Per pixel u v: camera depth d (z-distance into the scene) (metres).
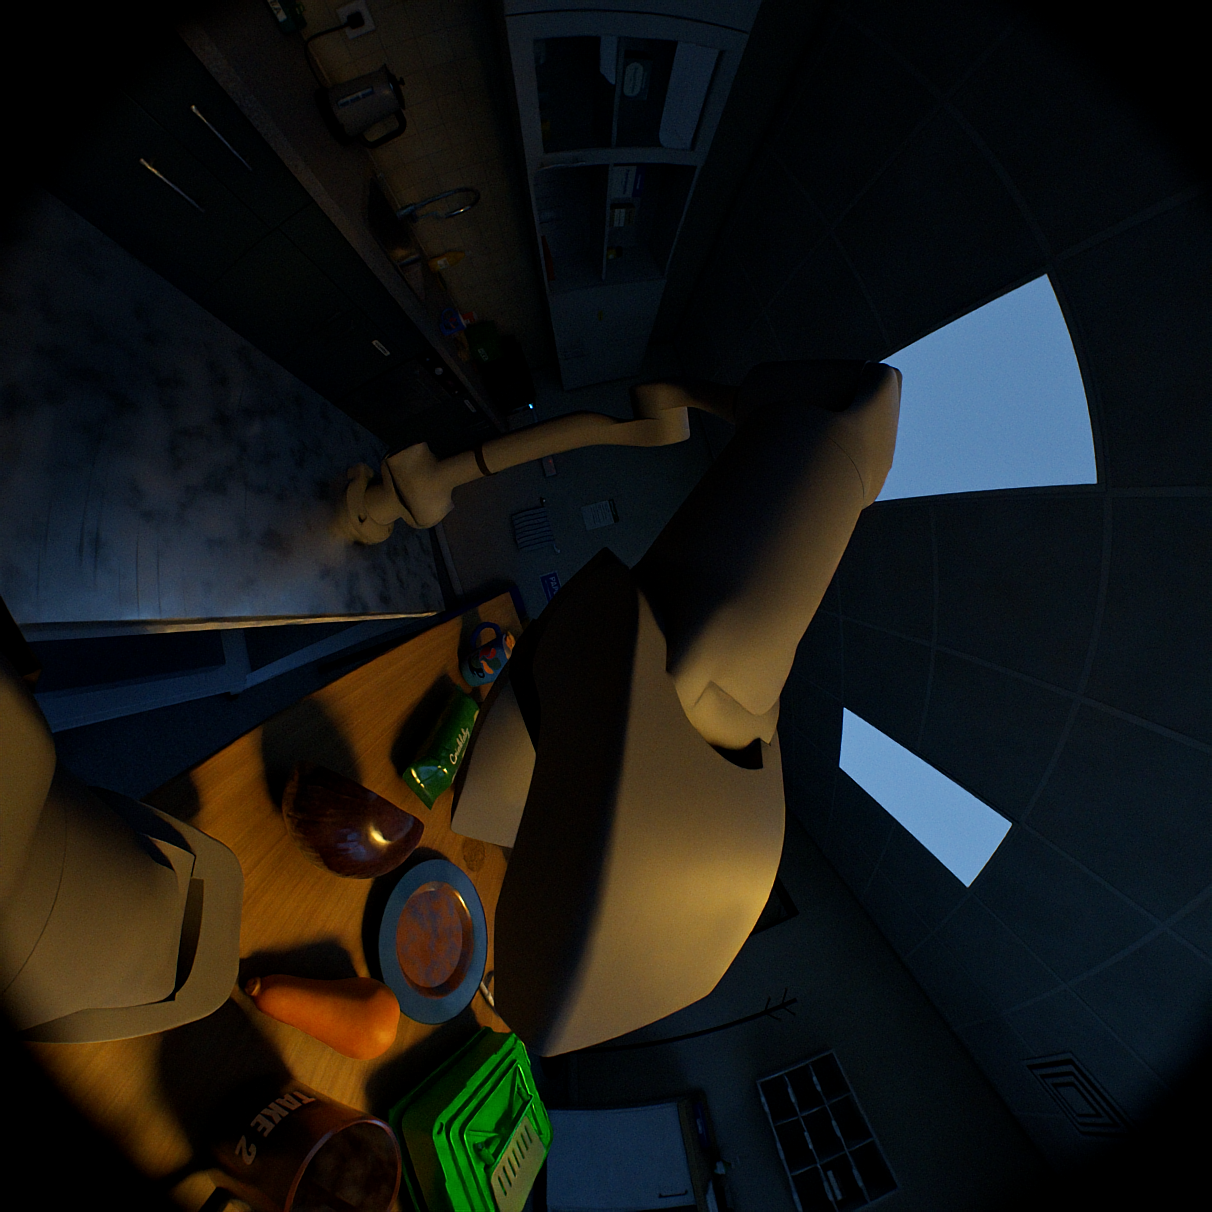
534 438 0.309
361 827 0.133
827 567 0.081
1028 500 0.392
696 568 0.078
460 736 0.366
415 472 0.318
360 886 0.160
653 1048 0.821
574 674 0.064
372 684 0.300
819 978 0.983
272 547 0.182
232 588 0.134
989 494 0.510
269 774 0.131
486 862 0.367
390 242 0.534
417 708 0.373
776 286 0.925
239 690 0.464
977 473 0.529
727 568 0.075
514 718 0.101
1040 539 0.382
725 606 0.070
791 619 0.076
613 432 0.309
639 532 2.490
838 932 1.247
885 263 0.438
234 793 0.094
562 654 0.076
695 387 0.258
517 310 1.383
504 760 0.098
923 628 0.918
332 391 0.850
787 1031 0.714
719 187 0.660
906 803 1.041
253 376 0.133
